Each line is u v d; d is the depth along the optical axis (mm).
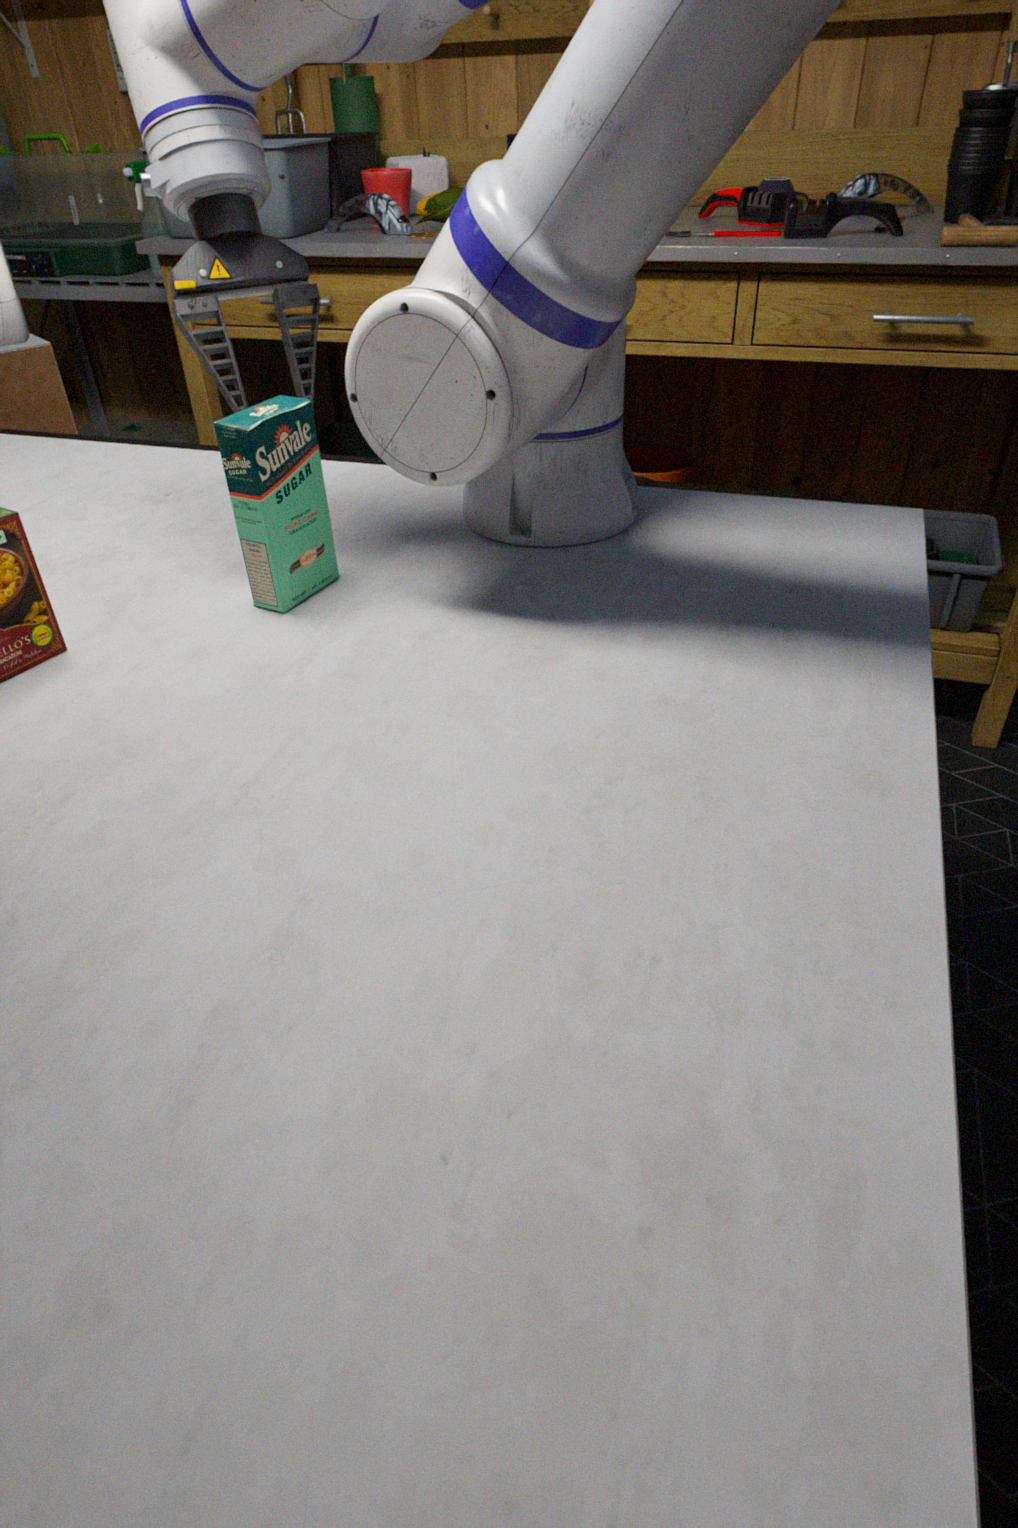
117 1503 330
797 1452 336
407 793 656
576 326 717
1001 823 1786
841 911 550
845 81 1906
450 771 675
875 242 1556
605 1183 420
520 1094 458
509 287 694
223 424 793
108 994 518
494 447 765
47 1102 464
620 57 597
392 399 778
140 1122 453
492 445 763
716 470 2440
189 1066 478
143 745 716
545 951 533
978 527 2031
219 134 764
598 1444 340
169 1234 408
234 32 713
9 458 1302
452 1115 450
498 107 2125
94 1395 358
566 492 967
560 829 619
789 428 2324
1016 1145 1256
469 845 609
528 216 674
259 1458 340
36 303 2794
